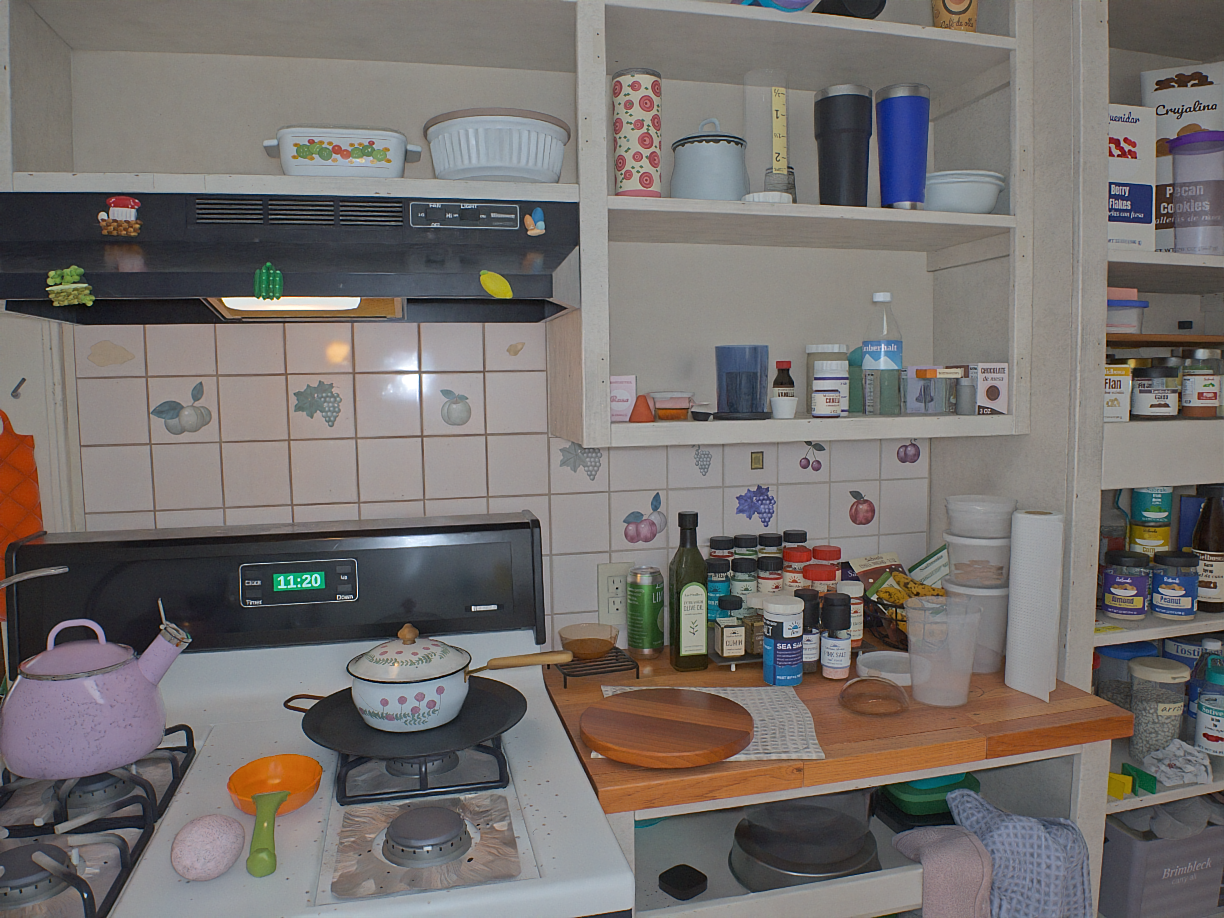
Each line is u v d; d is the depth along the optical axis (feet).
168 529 4.308
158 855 2.771
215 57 4.416
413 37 4.295
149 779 3.384
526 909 2.590
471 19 4.097
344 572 4.185
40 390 4.324
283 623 4.110
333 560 4.181
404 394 4.792
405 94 4.659
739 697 4.330
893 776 3.847
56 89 4.045
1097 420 4.376
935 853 3.950
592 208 4.016
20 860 2.623
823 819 4.479
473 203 3.870
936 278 5.480
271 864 2.653
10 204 3.426
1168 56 5.812
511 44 4.421
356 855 2.839
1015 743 3.854
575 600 5.123
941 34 4.368
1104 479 4.418
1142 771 4.785
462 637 4.413
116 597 3.943
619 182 4.163
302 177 3.706
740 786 3.542
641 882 4.202
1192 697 5.259
